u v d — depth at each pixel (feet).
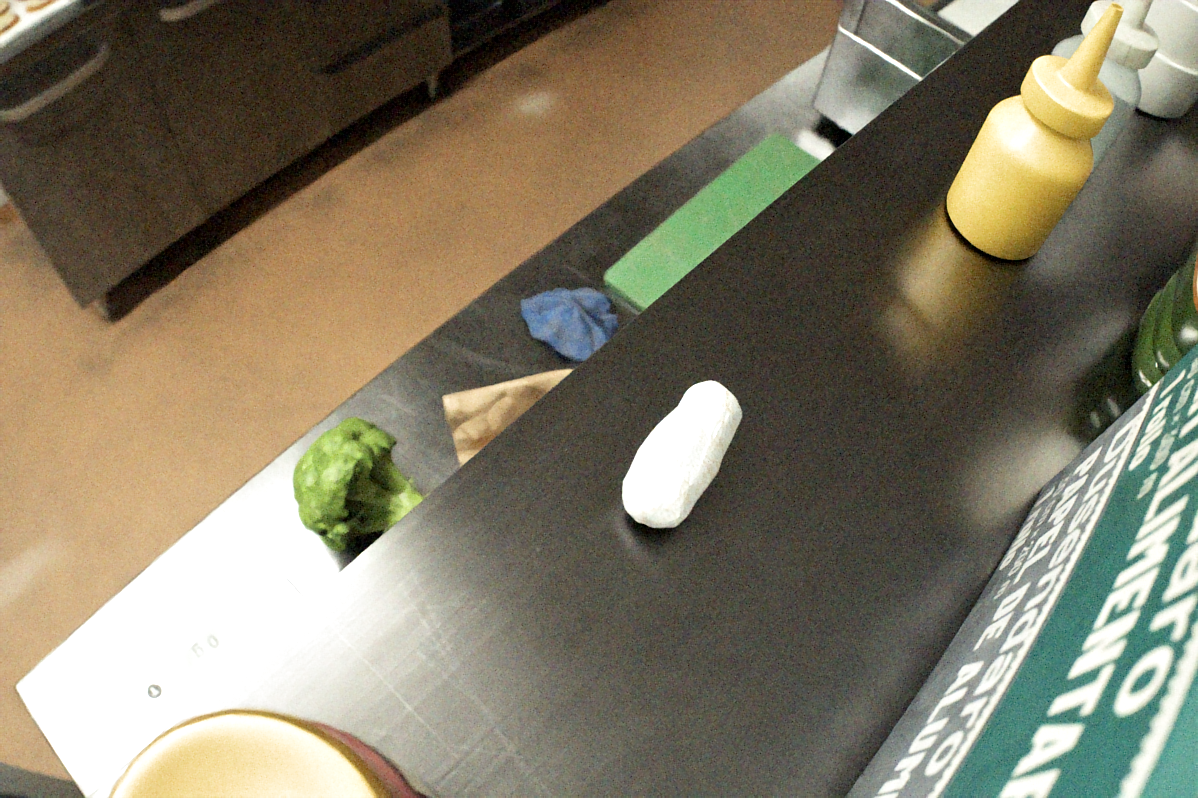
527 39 8.812
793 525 1.031
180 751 0.507
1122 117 1.516
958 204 1.266
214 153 6.284
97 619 2.745
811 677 0.940
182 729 0.514
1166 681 0.402
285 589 2.797
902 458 1.086
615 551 1.000
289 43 6.120
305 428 6.375
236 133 6.329
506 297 3.542
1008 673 0.676
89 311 6.761
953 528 1.042
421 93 8.279
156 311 6.803
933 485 1.070
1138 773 0.359
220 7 5.380
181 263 7.065
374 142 7.896
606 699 0.915
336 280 7.066
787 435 1.091
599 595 0.973
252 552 2.930
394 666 0.914
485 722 0.892
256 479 3.068
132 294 6.874
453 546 0.988
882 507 1.050
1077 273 1.279
